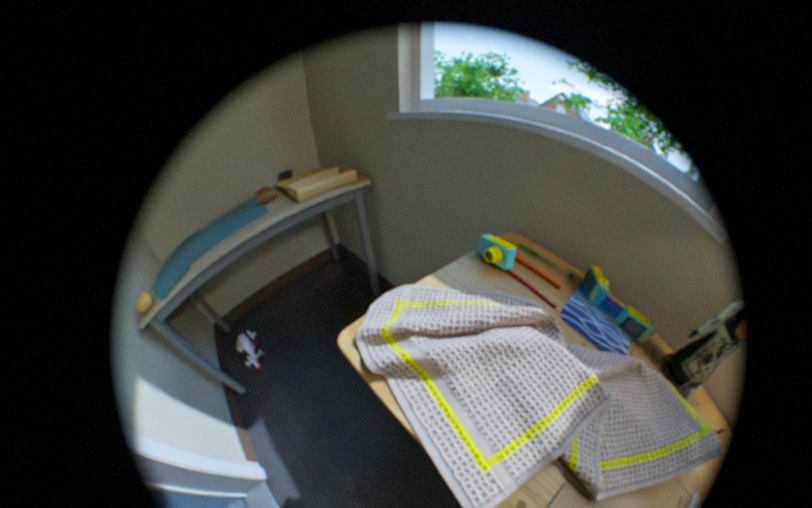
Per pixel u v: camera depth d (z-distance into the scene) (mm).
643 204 244
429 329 306
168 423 380
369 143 683
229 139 552
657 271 293
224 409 817
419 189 691
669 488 164
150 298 386
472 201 575
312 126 843
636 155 209
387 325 309
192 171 505
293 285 1507
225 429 726
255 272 1264
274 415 959
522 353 280
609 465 208
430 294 373
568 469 216
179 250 622
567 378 259
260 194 867
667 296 295
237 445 742
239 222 649
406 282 1207
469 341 287
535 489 208
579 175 315
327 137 833
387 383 287
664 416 213
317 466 841
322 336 1242
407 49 285
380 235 1103
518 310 302
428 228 798
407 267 1100
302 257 1496
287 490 757
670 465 158
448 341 295
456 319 307
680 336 298
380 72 379
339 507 745
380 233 1090
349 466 855
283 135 774
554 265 435
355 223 1237
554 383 258
